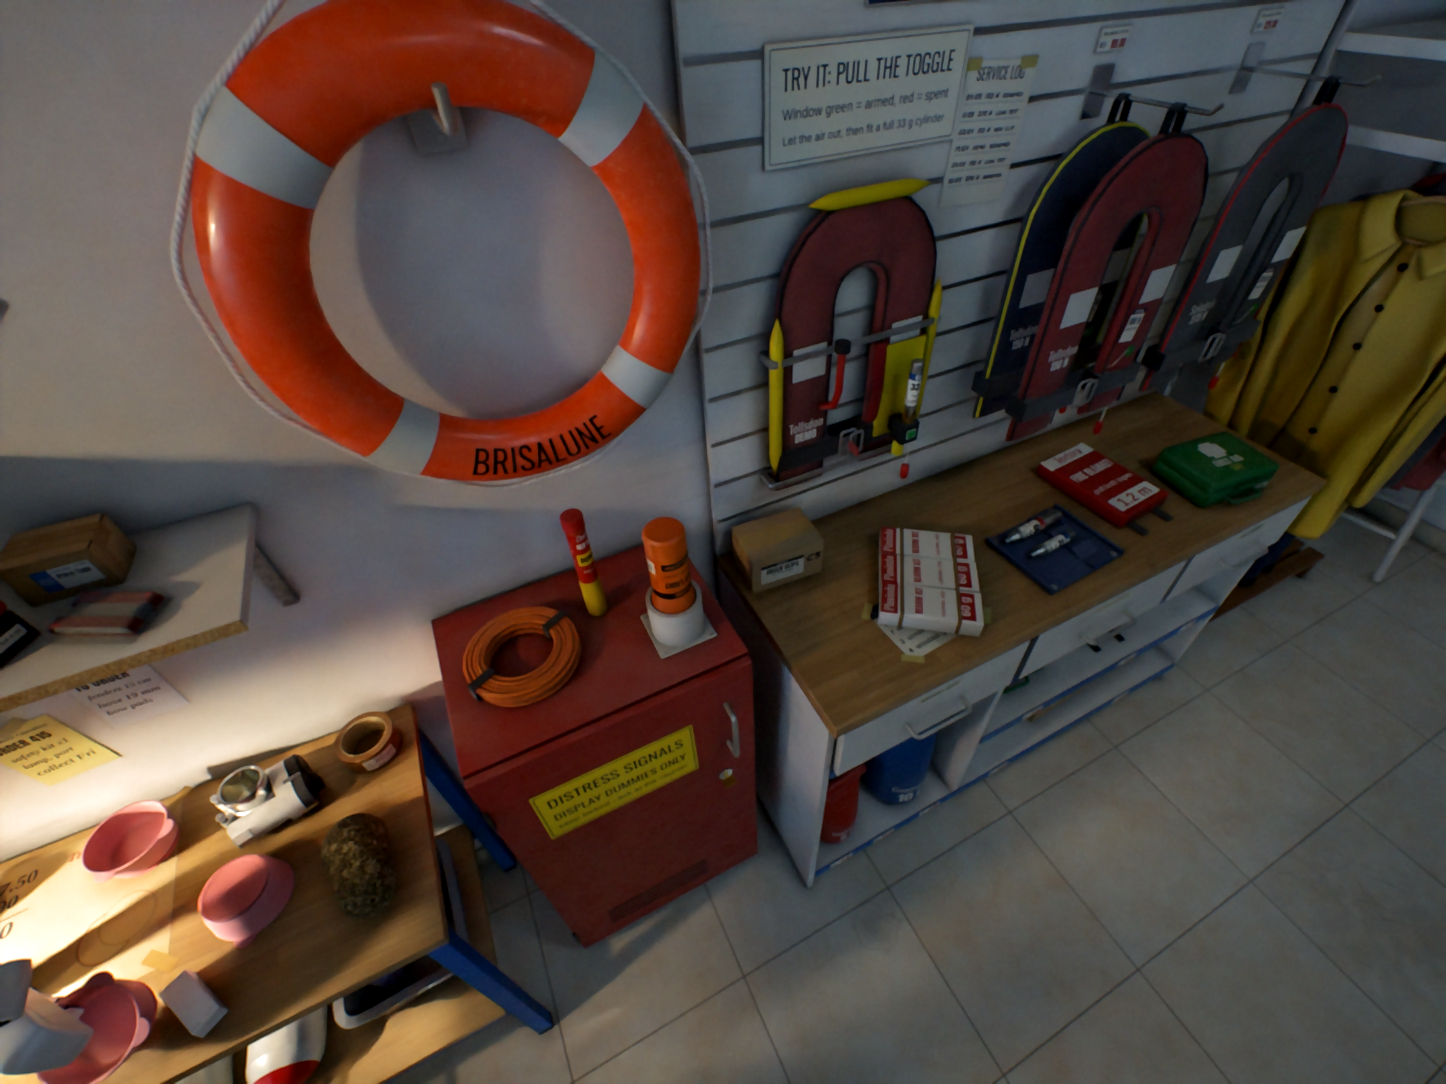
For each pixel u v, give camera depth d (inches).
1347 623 93.32
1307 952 64.02
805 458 51.33
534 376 39.72
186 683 41.68
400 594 45.08
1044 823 73.75
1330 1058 58.08
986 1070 58.05
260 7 25.15
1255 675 87.35
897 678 47.09
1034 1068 58.07
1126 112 43.79
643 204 32.01
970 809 75.11
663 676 43.01
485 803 39.76
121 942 39.28
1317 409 64.94
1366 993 61.51
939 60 37.76
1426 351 55.33
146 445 32.47
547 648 44.92
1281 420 69.56
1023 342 52.75
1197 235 60.00
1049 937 65.52
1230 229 49.90
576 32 27.41
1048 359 49.06
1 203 25.19
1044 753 79.94
